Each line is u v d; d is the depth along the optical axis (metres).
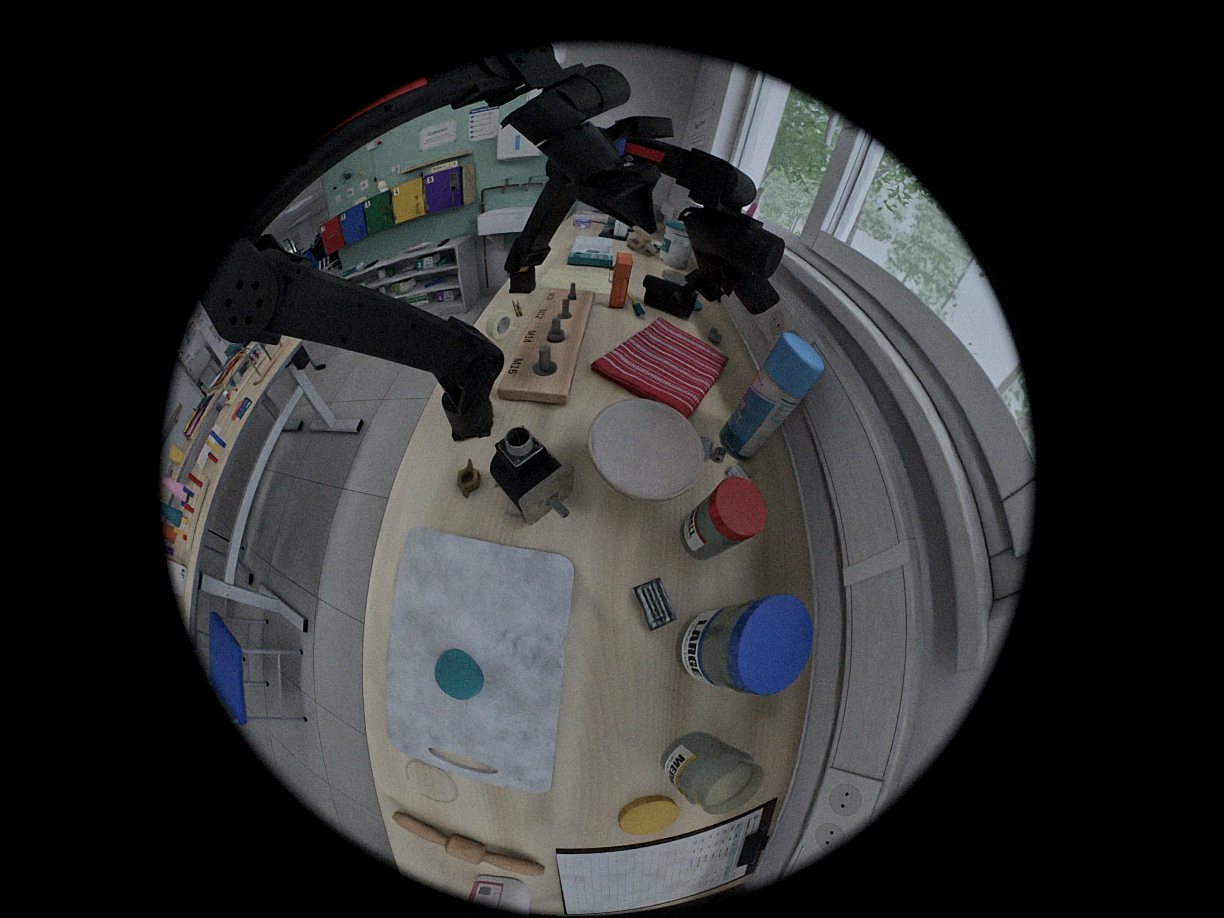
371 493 1.069
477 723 0.194
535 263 0.488
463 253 1.367
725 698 0.236
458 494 0.321
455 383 0.267
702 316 0.587
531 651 0.244
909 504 0.162
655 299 0.545
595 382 0.426
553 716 0.212
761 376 0.288
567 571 0.288
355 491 1.058
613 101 0.067
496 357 0.281
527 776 0.167
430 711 0.188
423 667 0.213
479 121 0.479
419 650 0.222
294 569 0.783
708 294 0.318
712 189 0.151
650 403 0.341
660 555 0.315
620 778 0.180
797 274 0.278
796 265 0.273
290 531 0.863
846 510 0.240
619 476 0.340
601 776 0.181
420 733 0.169
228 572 0.313
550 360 0.404
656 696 0.238
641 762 0.193
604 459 0.336
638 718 0.224
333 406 1.278
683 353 0.475
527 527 0.314
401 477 0.320
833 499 0.266
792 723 0.207
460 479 0.315
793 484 0.385
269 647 0.495
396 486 0.313
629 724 0.220
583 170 0.136
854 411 0.228
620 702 0.233
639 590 0.283
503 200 1.150
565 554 0.305
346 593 0.830
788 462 0.404
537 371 0.390
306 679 0.528
